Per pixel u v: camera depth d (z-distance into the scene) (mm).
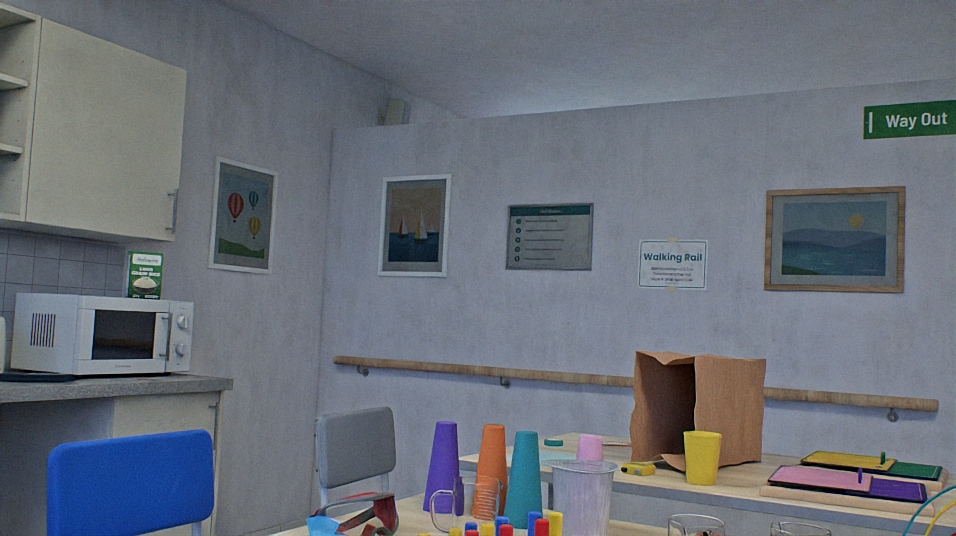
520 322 3940
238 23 3947
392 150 4361
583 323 3792
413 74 4822
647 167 3707
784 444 3352
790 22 3760
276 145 4178
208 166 3799
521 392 3910
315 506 4418
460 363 4075
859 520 1542
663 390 2071
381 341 4302
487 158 4091
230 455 3936
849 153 3322
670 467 1966
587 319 3785
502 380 3961
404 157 4322
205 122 3780
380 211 4367
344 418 2420
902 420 3163
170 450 1841
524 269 3940
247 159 4008
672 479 1803
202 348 3781
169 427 2894
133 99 3061
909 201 3208
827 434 3281
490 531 1244
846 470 2008
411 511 1651
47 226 2836
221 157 3844
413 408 4181
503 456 1655
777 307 3405
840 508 1575
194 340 3741
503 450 1657
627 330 3693
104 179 2961
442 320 4141
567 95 5100
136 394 2727
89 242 3268
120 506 1716
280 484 4232
